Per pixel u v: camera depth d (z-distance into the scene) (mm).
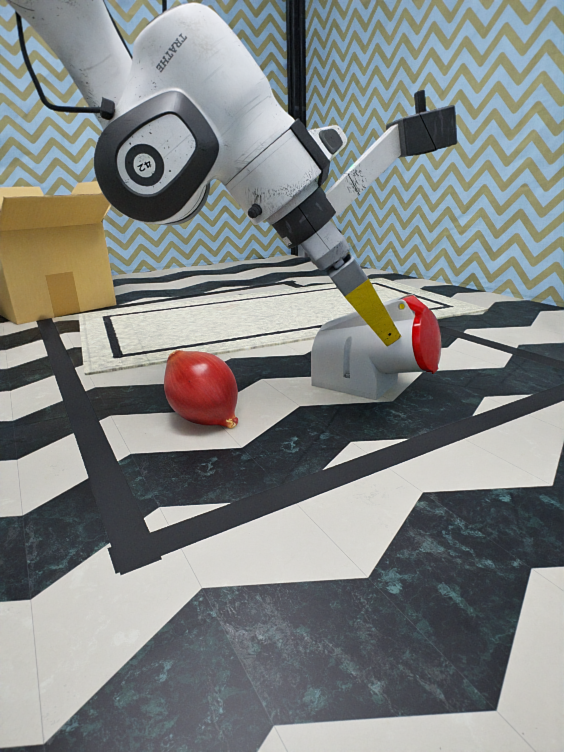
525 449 429
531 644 254
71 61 473
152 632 267
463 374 593
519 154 876
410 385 567
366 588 290
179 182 410
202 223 1395
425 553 316
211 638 262
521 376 581
